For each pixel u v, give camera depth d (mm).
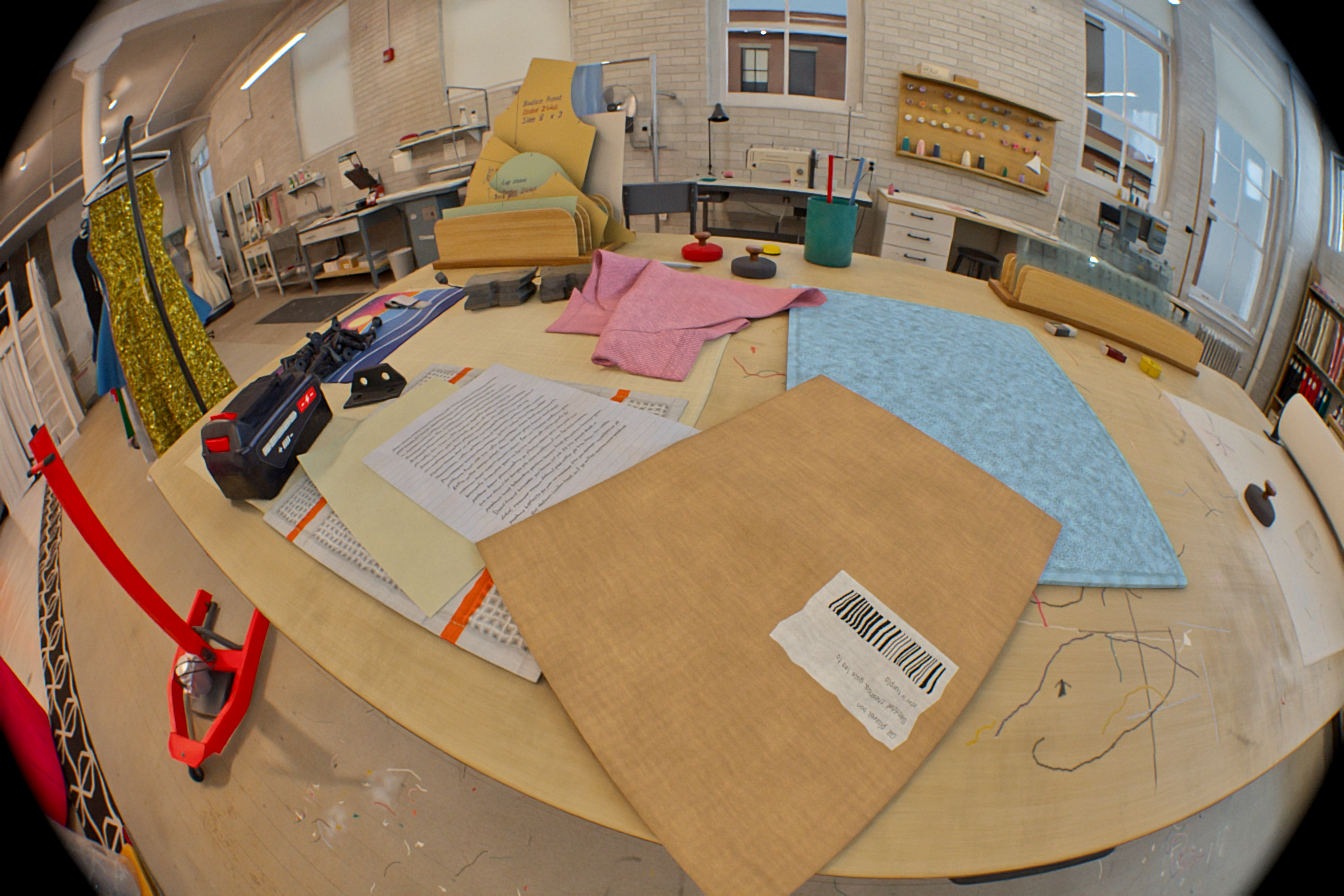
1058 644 164
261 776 642
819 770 138
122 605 868
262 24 2128
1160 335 436
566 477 268
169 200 4378
